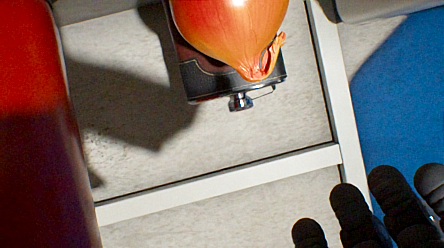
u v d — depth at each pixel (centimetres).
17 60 15.1
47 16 17.8
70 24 43.2
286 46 45.6
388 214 13.8
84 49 44.2
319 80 46.4
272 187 48.0
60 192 16.8
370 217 15.1
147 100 45.5
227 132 46.6
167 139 46.3
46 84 16.6
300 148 47.5
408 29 46.2
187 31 24.2
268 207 48.4
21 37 15.4
